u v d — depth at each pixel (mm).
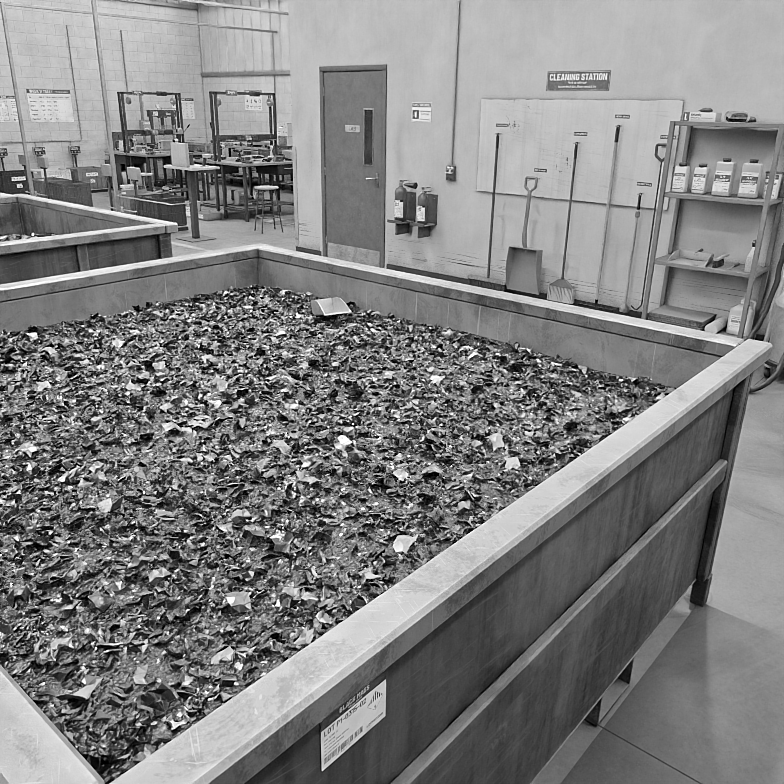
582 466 1593
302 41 8267
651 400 2518
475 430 2177
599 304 6725
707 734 2230
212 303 3626
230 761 872
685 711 2314
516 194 6971
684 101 5785
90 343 2886
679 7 5629
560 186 6652
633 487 1933
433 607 1148
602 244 6458
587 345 2827
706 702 2350
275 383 2445
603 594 1876
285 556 1594
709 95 5655
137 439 2055
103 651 1296
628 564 1973
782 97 5339
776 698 2370
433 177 7577
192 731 907
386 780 1307
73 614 1408
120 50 15644
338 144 8326
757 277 5777
